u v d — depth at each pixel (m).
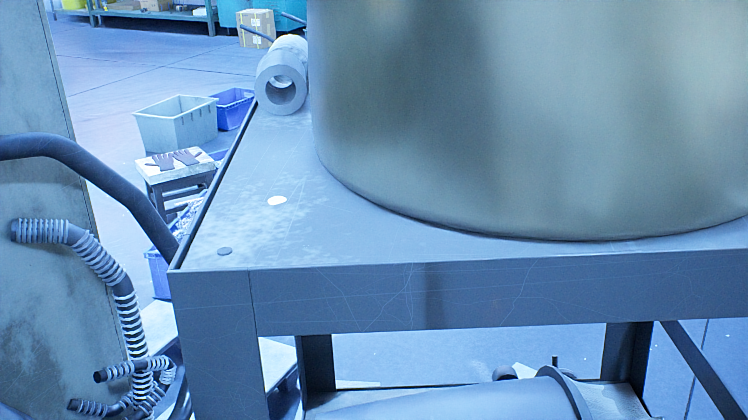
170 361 1.146
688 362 0.705
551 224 0.335
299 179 0.440
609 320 0.346
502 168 0.329
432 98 0.332
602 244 0.344
